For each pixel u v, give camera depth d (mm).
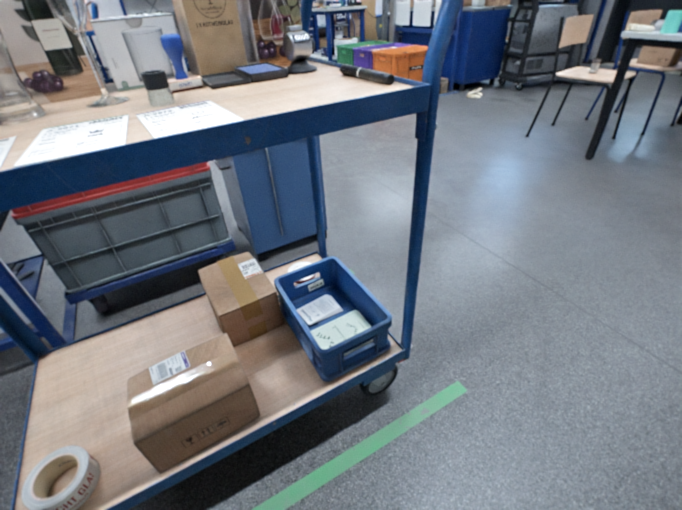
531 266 1453
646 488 794
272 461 890
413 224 664
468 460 868
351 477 852
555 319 1218
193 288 1448
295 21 703
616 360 1073
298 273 977
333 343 855
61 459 668
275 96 522
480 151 2485
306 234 1615
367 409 991
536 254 1515
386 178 2201
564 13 3510
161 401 661
